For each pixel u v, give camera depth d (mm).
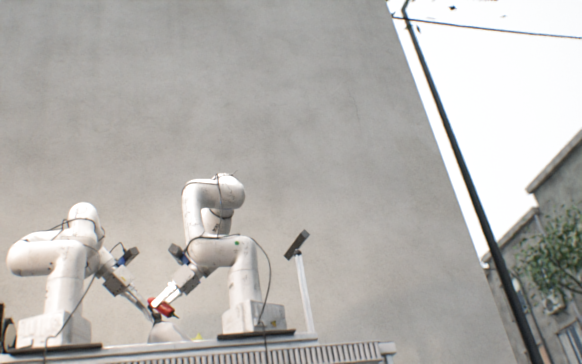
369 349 1295
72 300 1284
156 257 2417
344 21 3561
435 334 2473
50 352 1174
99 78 2908
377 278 2572
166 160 2706
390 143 3054
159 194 2593
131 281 1790
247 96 3041
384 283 2565
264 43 3301
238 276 1410
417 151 3060
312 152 2911
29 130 2649
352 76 3291
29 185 2490
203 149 2785
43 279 2269
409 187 2908
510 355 2488
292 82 3167
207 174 2707
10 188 2464
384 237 2705
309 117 3044
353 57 3387
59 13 3112
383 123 3128
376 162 2959
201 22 3296
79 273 1332
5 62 2847
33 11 3082
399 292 2554
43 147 2612
